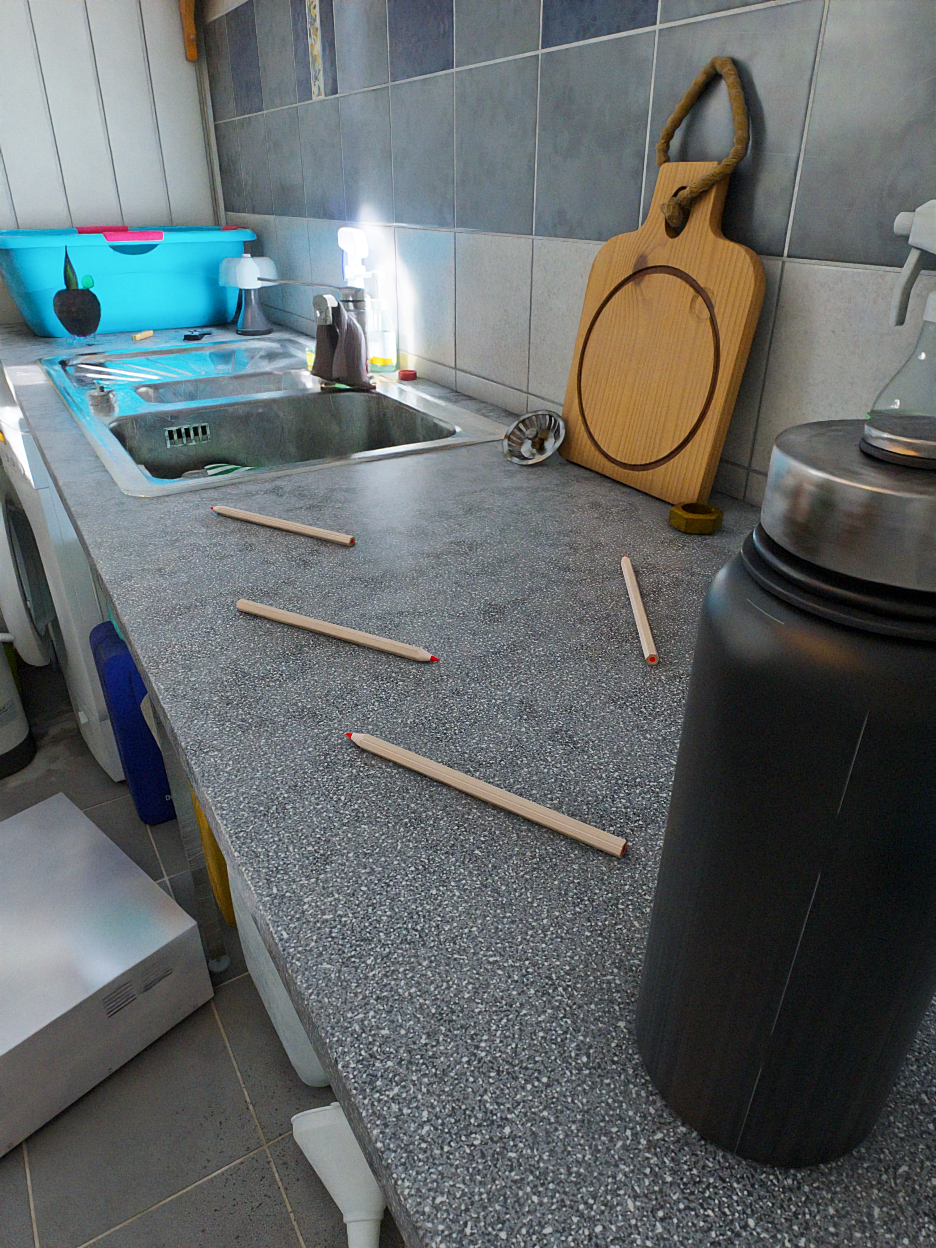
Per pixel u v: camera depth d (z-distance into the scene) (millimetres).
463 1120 277
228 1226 1048
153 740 1624
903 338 654
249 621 596
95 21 1761
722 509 815
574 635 581
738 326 731
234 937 1462
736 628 201
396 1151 268
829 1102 244
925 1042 303
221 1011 1328
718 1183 259
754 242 751
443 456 967
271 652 557
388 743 453
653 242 807
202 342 1672
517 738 472
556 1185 259
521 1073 292
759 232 743
